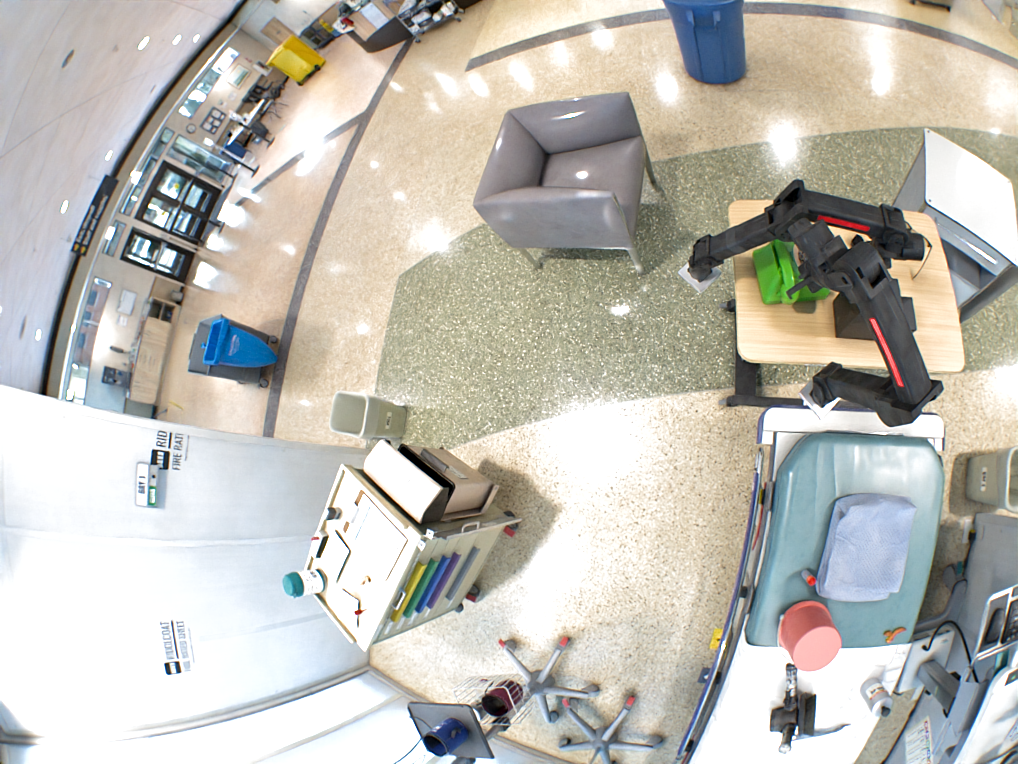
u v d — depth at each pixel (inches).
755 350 34.15
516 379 86.31
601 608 66.13
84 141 78.13
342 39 276.21
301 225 161.89
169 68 156.16
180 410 217.24
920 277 24.74
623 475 70.71
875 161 51.97
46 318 131.82
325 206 153.39
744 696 30.77
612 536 68.91
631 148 64.35
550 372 82.72
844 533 29.89
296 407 127.60
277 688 61.38
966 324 38.44
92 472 35.42
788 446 40.95
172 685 38.71
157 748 25.76
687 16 56.08
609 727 53.51
